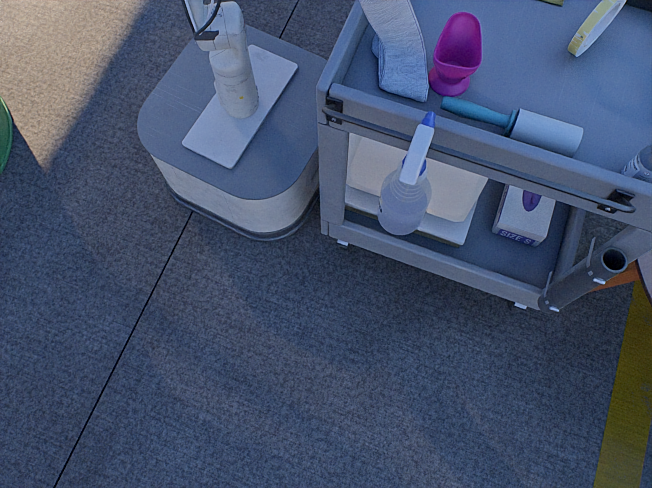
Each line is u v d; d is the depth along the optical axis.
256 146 1.436
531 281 1.423
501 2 1.039
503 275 1.358
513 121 0.906
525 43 1.007
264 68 1.506
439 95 0.970
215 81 1.379
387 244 1.397
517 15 1.029
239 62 1.250
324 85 0.895
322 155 1.096
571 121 0.952
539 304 1.284
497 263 1.440
